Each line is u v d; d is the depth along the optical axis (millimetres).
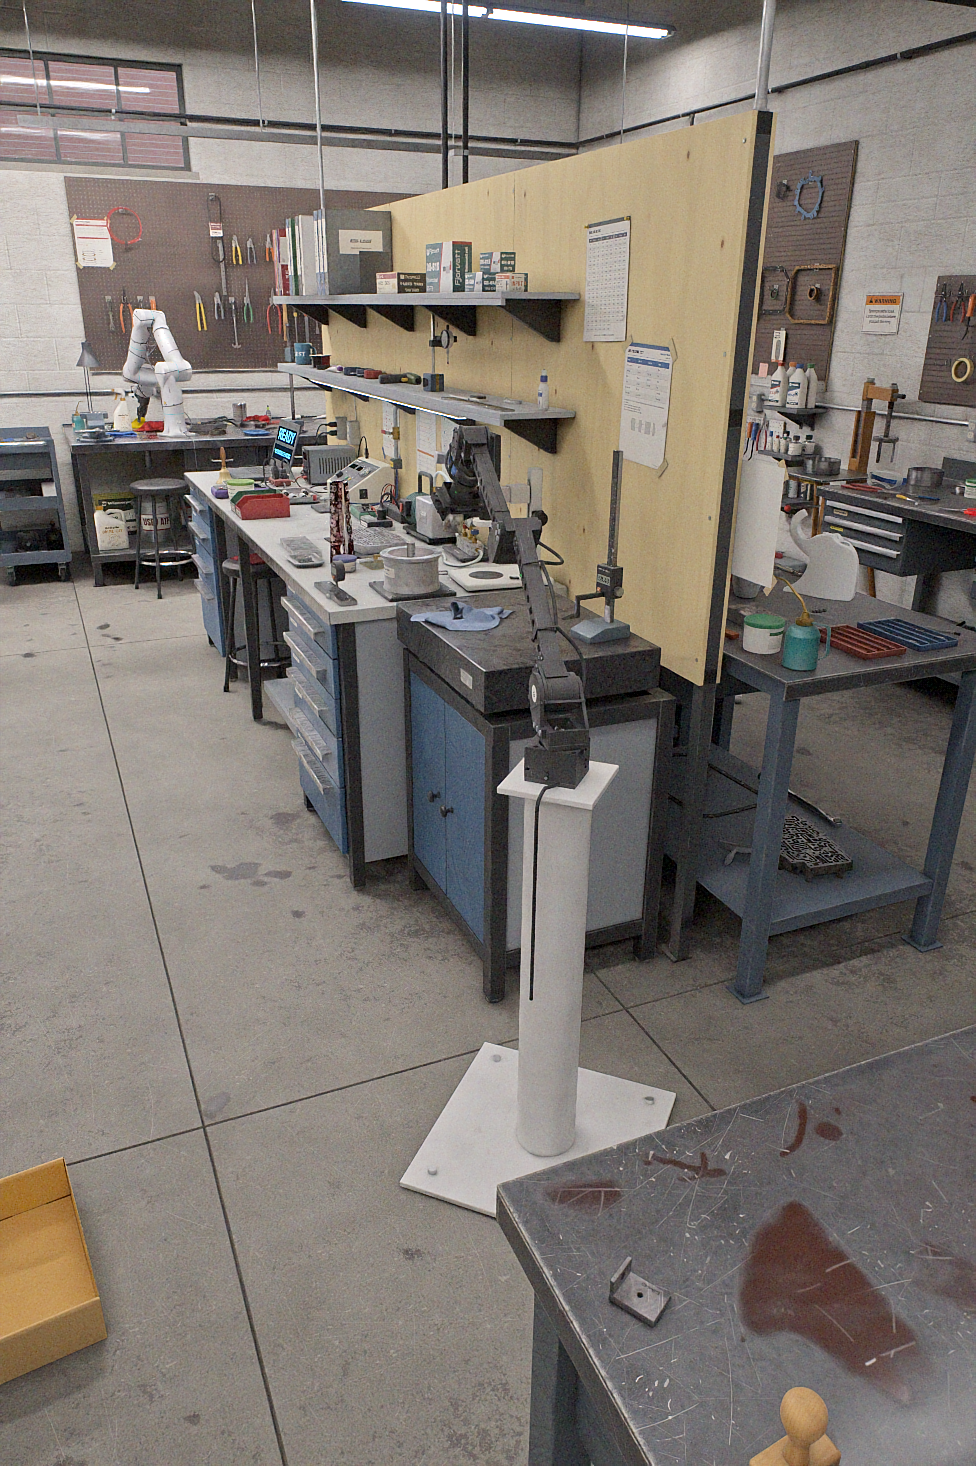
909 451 5229
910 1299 859
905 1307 852
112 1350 1748
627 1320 839
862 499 4539
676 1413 769
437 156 7340
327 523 3882
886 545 4494
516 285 2719
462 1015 2581
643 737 2515
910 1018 2583
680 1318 841
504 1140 2179
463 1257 1925
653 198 2361
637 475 2597
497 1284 1872
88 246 6678
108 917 2980
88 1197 2047
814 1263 890
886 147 5080
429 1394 1682
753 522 2298
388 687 2924
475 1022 2556
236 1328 1788
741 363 2208
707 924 2970
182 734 4248
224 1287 1862
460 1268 1903
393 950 2838
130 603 6092
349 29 6839
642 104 6881
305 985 2689
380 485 4245
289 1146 2175
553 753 1804
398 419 4188
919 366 5092
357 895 3101
